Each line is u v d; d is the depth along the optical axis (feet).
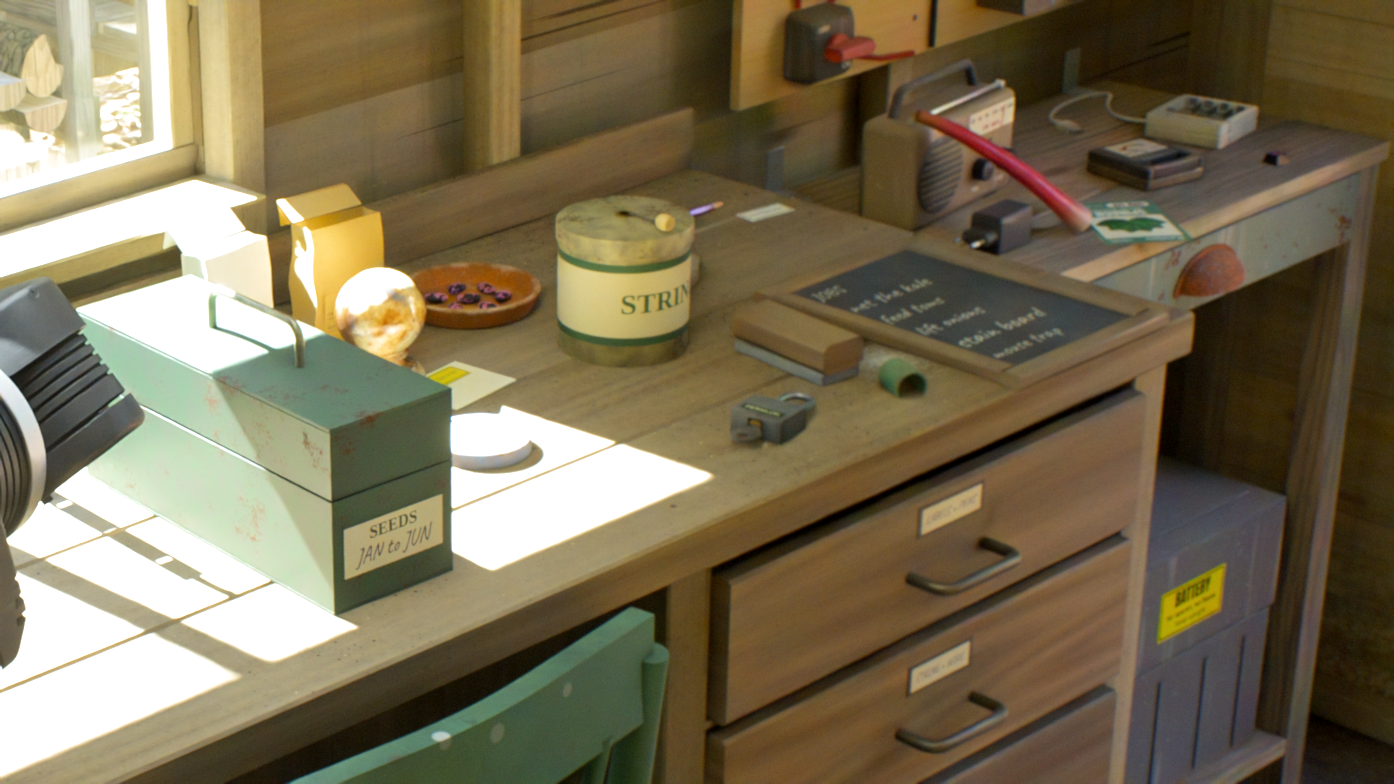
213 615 5.868
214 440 6.049
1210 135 8.883
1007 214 8.092
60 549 6.218
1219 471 10.723
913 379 6.764
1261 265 8.621
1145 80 10.103
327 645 5.709
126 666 5.679
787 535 7.273
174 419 6.169
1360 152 8.781
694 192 8.235
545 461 6.496
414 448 5.816
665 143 8.338
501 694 5.481
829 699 6.631
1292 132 9.005
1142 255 8.186
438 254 7.873
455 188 7.853
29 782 5.268
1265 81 10.111
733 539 6.201
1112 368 6.940
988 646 6.988
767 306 7.029
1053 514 6.995
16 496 4.061
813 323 6.901
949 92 8.512
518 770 5.509
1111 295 7.248
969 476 6.724
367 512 5.792
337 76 7.704
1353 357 9.151
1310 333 9.138
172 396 6.151
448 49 7.932
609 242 6.874
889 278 7.397
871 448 6.446
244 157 7.412
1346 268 8.967
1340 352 9.089
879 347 7.017
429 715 7.280
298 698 5.507
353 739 7.603
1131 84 10.056
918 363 6.904
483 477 6.434
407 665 5.661
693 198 8.185
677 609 6.254
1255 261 8.592
